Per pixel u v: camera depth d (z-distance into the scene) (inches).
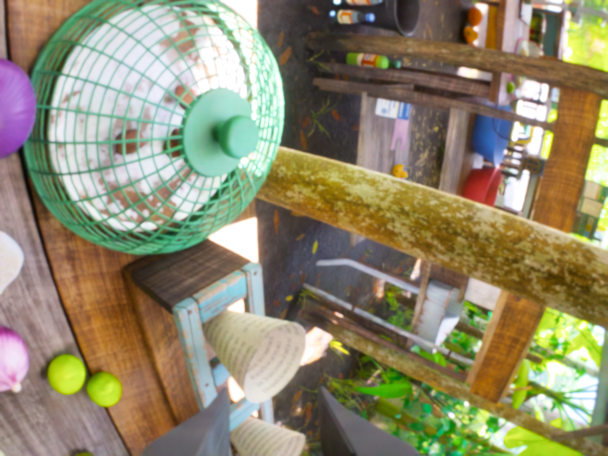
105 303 14.61
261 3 54.55
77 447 14.99
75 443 14.85
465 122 61.91
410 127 84.64
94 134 11.93
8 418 11.81
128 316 15.74
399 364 78.69
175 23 12.37
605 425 51.30
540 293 13.49
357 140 89.35
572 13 47.15
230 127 10.30
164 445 4.66
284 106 67.22
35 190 10.98
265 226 74.25
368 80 84.76
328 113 77.61
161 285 13.78
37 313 12.18
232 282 14.22
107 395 14.29
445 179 62.91
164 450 4.52
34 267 11.68
